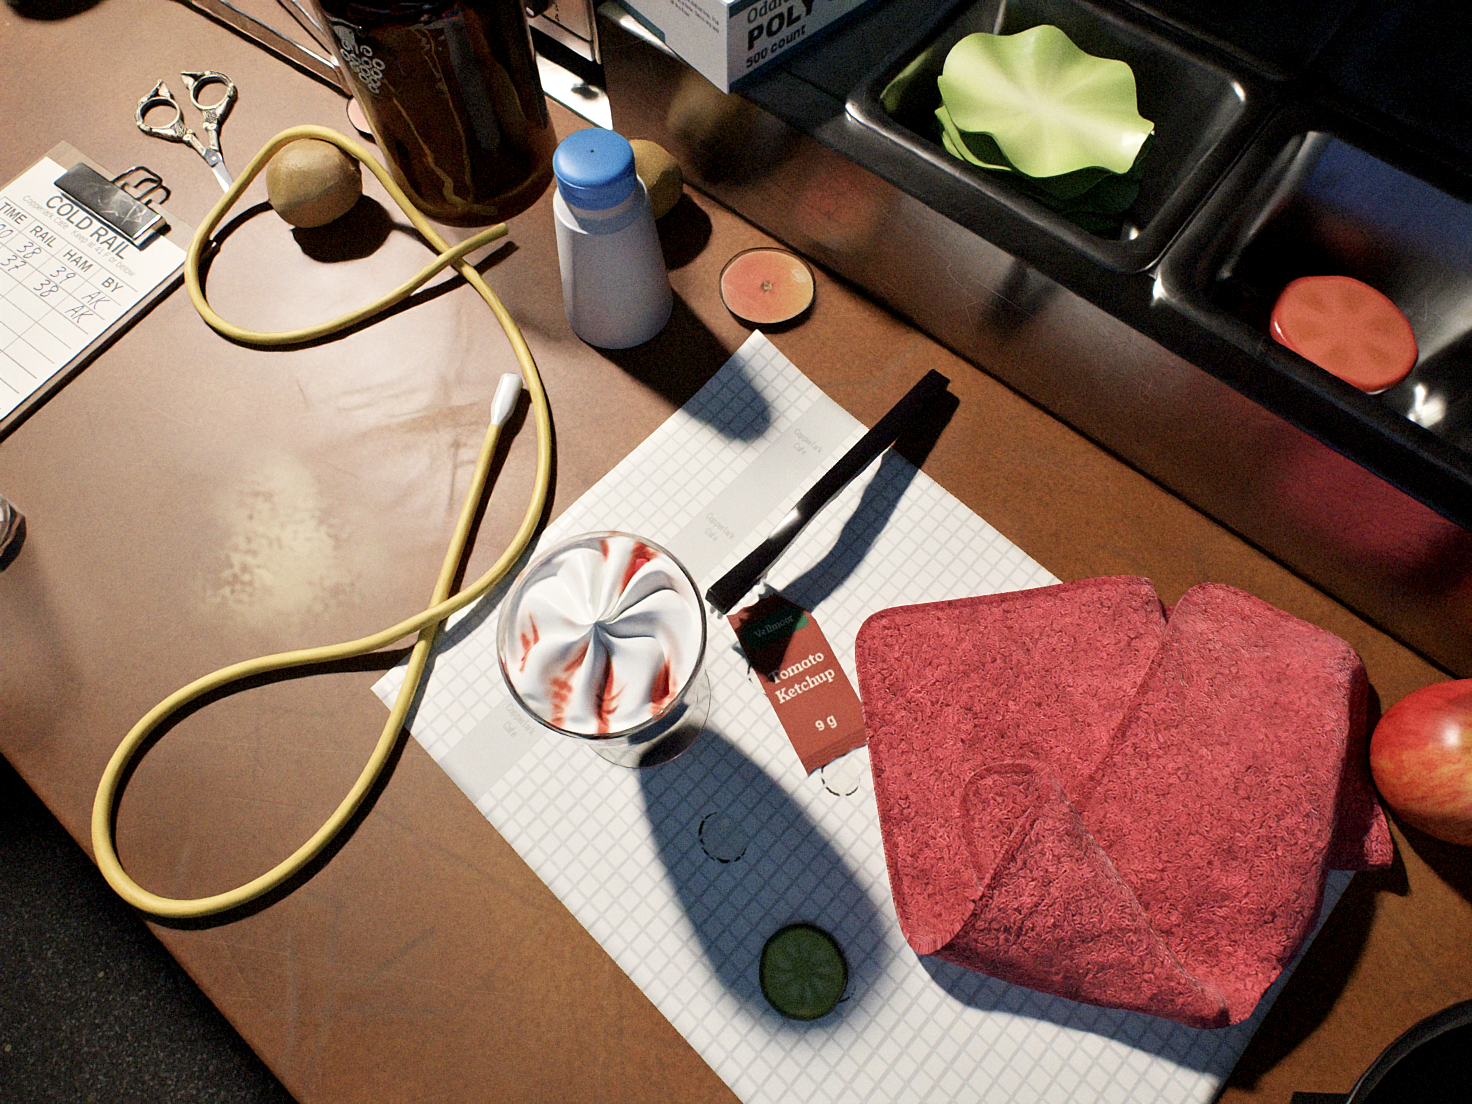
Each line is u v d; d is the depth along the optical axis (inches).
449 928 15.35
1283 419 15.33
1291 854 14.25
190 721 16.81
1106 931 13.91
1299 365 15.50
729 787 16.21
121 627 17.56
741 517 18.30
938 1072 14.40
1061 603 17.18
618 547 13.23
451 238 21.29
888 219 18.22
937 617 17.23
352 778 16.36
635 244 17.67
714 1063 14.49
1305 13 19.09
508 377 19.24
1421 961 14.94
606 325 19.27
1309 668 15.80
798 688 16.80
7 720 16.86
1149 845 14.92
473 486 18.34
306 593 17.79
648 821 15.99
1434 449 14.82
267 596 17.78
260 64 23.77
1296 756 14.82
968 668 16.83
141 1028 45.85
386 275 20.88
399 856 15.82
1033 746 16.26
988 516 18.26
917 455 18.83
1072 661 16.74
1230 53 18.50
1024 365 18.66
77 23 24.54
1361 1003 14.71
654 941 15.22
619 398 19.47
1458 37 18.81
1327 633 16.58
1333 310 17.79
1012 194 17.08
